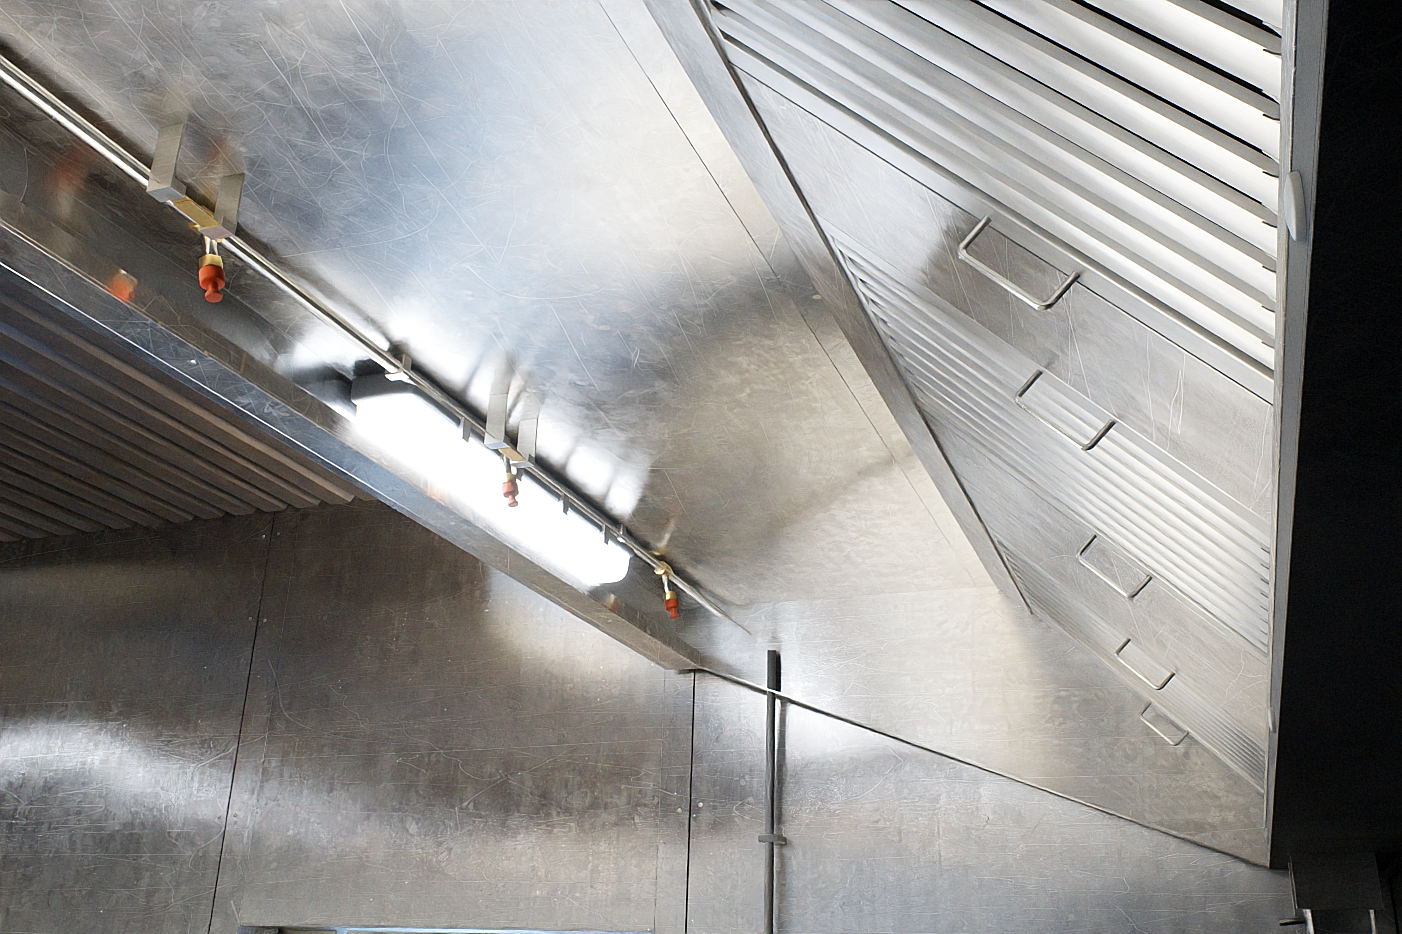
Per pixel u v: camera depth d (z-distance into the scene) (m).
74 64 1.092
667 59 1.063
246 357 1.380
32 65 1.095
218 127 1.166
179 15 1.033
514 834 2.535
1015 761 2.228
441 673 2.720
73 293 1.214
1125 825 2.154
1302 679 0.910
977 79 0.686
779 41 0.885
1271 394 0.737
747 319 1.462
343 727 2.759
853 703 2.363
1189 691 1.781
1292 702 0.976
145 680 2.993
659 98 1.109
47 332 2.233
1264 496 0.887
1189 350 0.773
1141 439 0.989
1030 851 2.192
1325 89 0.335
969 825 2.241
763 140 1.070
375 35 1.047
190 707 2.921
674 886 2.387
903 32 0.708
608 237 1.314
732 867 2.361
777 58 0.894
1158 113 0.585
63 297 1.222
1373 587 0.714
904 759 2.320
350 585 2.882
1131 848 2.139
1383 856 1.843
